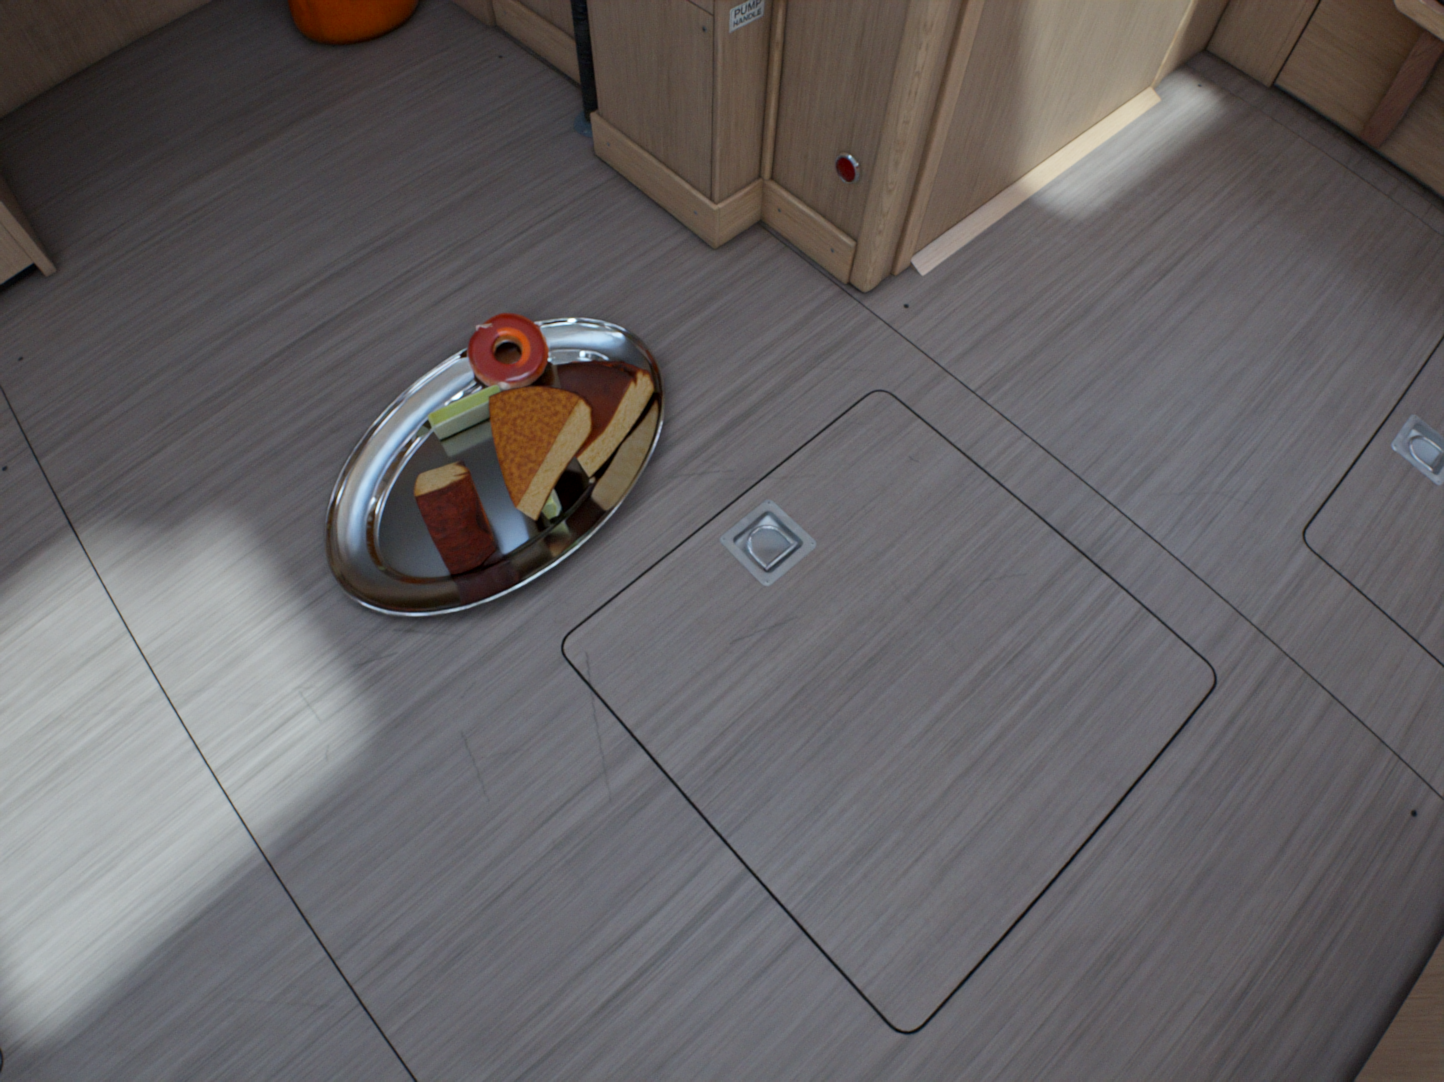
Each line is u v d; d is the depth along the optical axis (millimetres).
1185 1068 701
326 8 1260
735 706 849
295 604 897
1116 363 1039
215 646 875
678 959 748
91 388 1025
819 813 804
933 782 816
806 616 891
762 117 999
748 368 1033
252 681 859
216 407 1009
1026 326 1063
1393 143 1194
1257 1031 711
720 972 743
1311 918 754
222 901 764
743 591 904
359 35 1310
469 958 747
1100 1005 727
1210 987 730
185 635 880
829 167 986
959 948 751
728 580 909
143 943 745
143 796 805
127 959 738
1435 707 843
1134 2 1011
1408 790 804
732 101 942
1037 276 1100
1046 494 956
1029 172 1175
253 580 909
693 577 911
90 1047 702
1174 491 959
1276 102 1285
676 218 1139
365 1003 728
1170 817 799
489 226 1138
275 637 880
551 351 1032
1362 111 1203
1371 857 776
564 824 799
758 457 977
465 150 1206
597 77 1080
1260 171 1206
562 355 1034
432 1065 707
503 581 894
